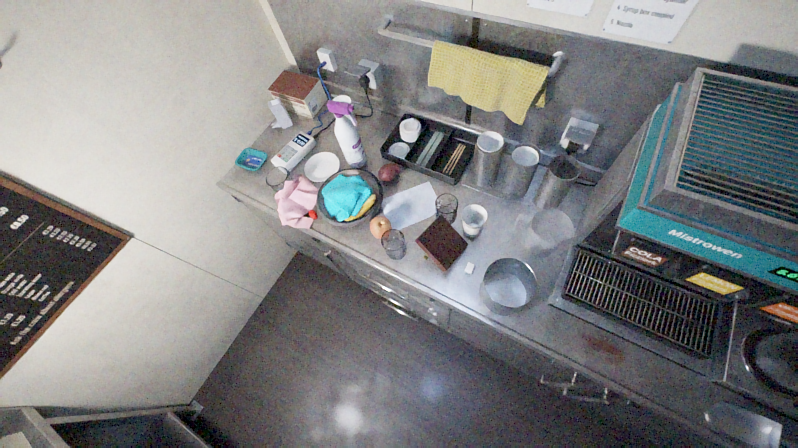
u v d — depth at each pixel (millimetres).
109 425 1362
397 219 1200
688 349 889
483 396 1698
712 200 523
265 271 1991
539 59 910
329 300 2027
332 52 1313
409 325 1902
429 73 1042
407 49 1111
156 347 1505
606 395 981
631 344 931
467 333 1445
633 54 784
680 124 598
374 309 1968
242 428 1767
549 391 1673
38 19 804
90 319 1197
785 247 520
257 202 1305
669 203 562
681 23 689
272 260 2009
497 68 906
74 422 1222
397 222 1194
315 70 1470
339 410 1750
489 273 1051
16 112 833
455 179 1197
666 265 892
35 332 1047
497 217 1157
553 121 1060
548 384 1221
